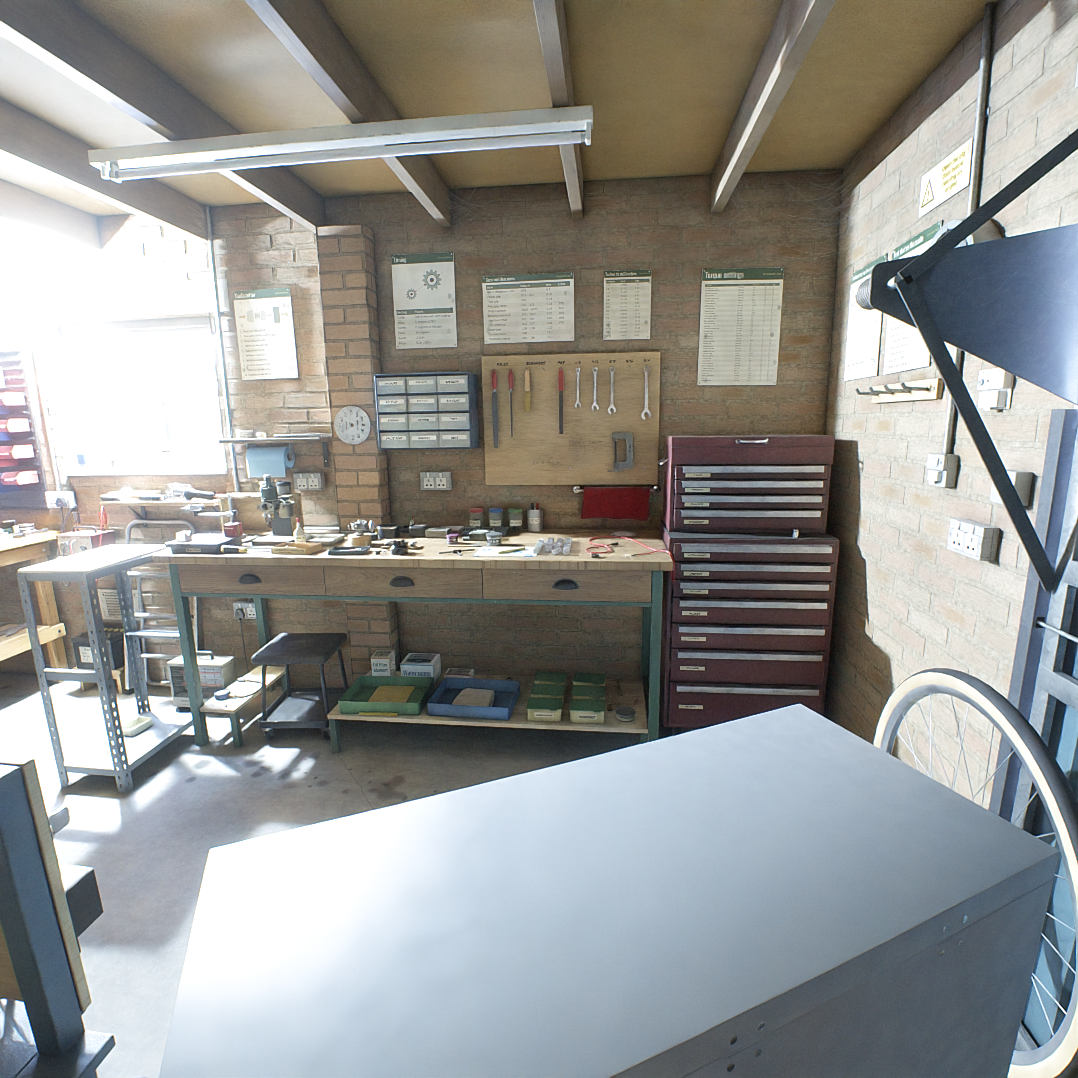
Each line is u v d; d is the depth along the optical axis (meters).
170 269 2.764
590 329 2.610
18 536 2.871
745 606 2.266
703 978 0.330
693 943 0.354
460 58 1.625
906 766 0.531
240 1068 0.284
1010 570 1.371
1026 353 1.134
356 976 0.334
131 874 1.810
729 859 0.423
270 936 0.361
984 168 1.456
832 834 0.446
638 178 2.465
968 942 0.391
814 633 2.257
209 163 1.737
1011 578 1.365
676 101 1.865
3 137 1.745
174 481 2.981
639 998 0.319
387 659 2.746
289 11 1.246
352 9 1.415
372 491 2.759
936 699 1.678
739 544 2.255
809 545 2.221
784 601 2.259
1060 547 1.154
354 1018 0.310
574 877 0.408
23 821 0.532
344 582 2.321
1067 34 1.167
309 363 2.780
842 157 2.270
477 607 2.933
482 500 2.822
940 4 1.403
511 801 0.493
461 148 1.658
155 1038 1.307
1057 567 1.161
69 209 2.603
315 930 0.366
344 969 0.339
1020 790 1.257
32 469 3.050
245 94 1.773
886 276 1.136
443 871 0.416
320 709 2.711
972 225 1.059
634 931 0.363
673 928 0.365
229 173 1.978
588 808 0.483
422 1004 0.317
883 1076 0.382
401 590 2.301
